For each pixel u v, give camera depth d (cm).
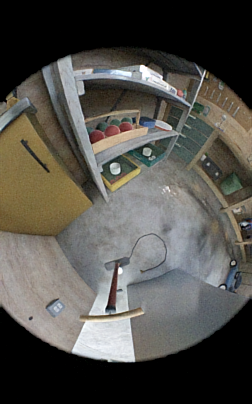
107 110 42.9
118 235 79.2
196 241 74.8
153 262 69.4
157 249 74.2
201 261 64.3
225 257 58.4
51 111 19.5
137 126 52.1
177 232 79.9
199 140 63.4
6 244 15.2
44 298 15.1
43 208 36.1
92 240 76.6
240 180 50.8
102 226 81.9
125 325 33.7
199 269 60.6
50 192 34.0
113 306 16.4
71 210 60.0
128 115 57.0
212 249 68.2
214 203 94.0
